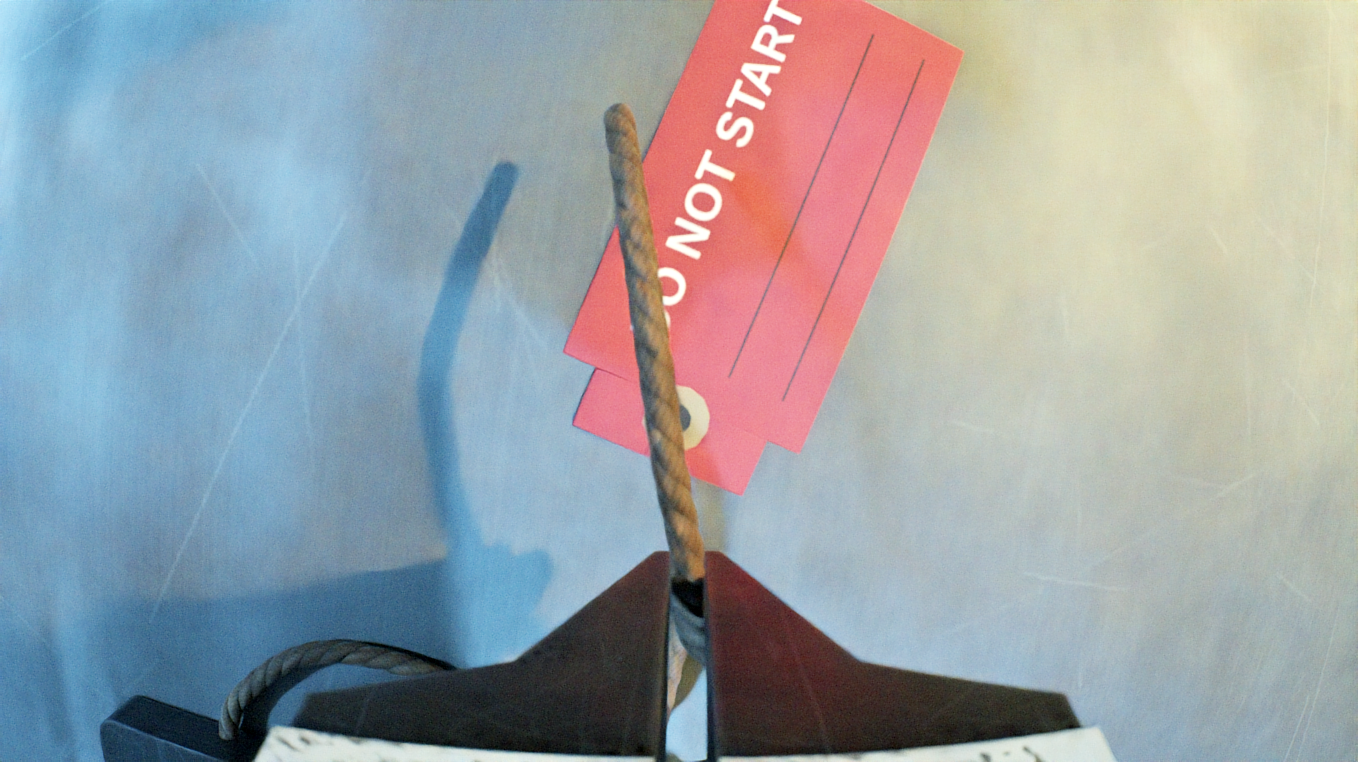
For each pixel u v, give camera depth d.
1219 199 0.166
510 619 0.170
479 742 0.076
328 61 0.160
